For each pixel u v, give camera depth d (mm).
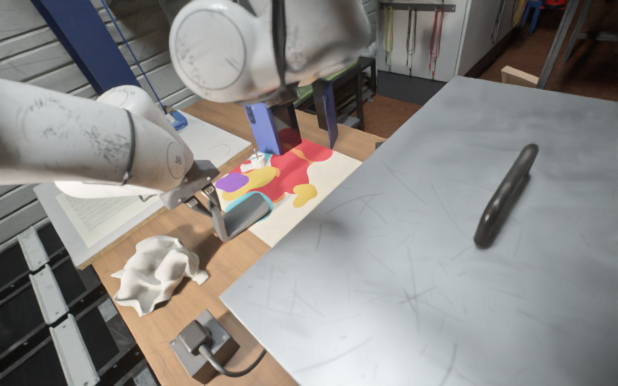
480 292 265
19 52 1167
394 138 444
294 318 276
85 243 671
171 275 543
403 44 2038
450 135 428
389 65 2211
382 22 2045
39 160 225
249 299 297
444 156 398
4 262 1084
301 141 829
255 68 221
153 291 566
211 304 529
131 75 1268
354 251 316
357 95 1771
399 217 338
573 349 224
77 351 779
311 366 245
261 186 731
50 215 768
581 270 264
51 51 1227
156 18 1451
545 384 212
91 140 245
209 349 411
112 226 697
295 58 214
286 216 646
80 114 244
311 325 269
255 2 215
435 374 227
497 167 368
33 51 1192
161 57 1535
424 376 227
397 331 253
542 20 2983
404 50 2060
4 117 209
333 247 324
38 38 1185
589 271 262
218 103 1115
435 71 2001
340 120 1841
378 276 292
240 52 215
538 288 259
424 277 283
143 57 1476
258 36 217
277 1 153
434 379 225
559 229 295
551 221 303
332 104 753
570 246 281
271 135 767
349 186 388
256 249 599
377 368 236
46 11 1157
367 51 2570
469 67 2030
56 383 740
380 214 346
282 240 343
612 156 350
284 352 256
